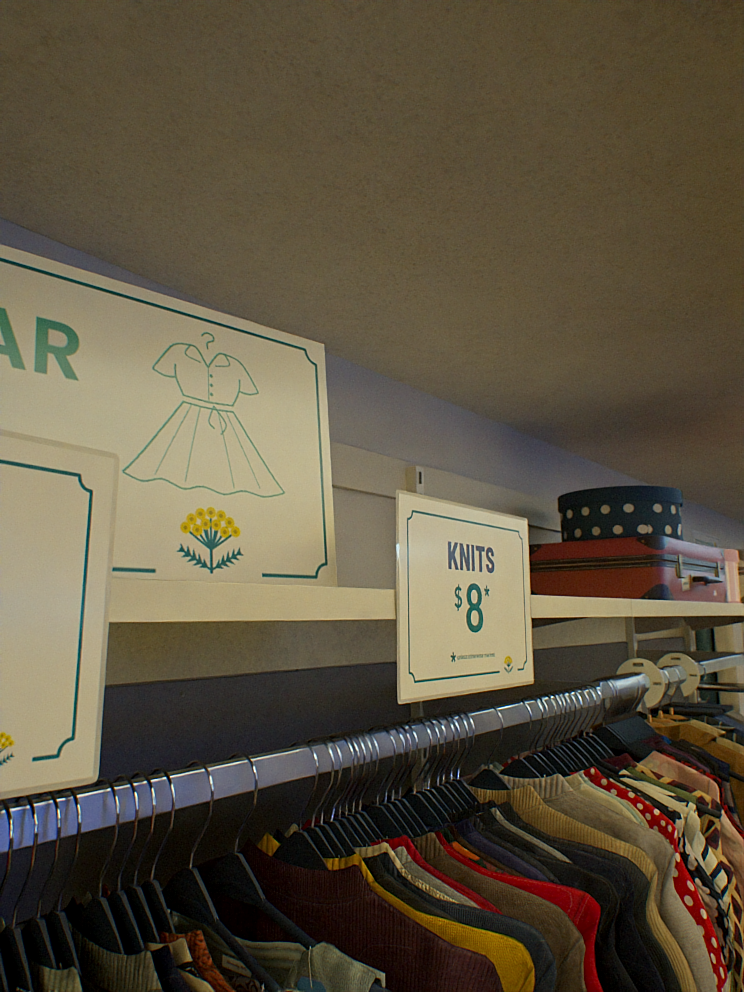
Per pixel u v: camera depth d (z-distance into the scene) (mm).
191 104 812
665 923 972
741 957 1137
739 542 4443
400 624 803
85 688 510
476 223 1062
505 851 845
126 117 832
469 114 831
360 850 785
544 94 800
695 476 3022
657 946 870
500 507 2070
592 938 780
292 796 1327
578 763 1226
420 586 841
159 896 608
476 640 925
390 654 1605
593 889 847
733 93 800
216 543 762
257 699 1285
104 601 528
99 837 1031
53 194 982
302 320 1405
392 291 1282
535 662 2127
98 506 532
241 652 1276
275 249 1133
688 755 1390
